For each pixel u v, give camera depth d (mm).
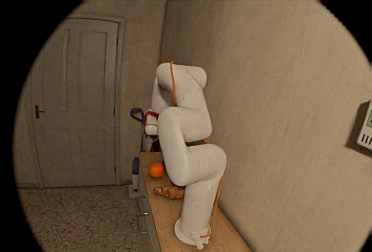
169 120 377
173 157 373
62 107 1662
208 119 449
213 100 760
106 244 1406
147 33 1729
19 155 1592
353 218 271
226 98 665
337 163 307
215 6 731
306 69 362
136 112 2021
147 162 958
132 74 1838
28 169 1698
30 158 1673
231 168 636
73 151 1878
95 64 1647
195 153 390
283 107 426
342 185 296
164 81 475
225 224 604
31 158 1679
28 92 1422
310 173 360
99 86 1748
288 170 414
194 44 961
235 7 594
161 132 397
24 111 1476
